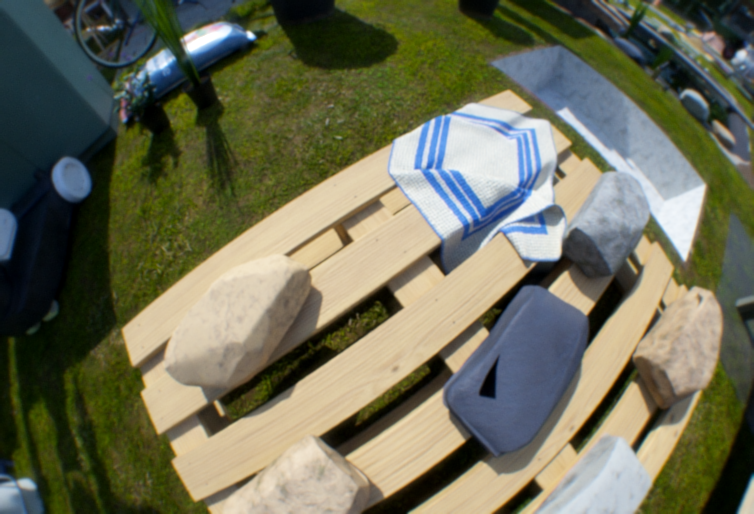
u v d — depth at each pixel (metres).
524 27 1.112
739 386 0.422
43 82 0.432
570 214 0.509
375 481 0.352
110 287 0.618
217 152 0.773
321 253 0.618
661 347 0.325
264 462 0.361
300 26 1.073
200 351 0.338
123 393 0.503
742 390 0.414
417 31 1.030
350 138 0.767
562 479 0.327
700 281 0.578
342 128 0.784
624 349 0.404
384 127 0.771
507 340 0.338
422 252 0.483
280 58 0.966
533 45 1.034
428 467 0.359
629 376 0.506
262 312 0.371
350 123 0.790
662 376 0.310
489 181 0.492
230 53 1.016
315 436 0.342
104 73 1.239
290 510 0.262
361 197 0.526
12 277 0.434
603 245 0.383
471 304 0.449
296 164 0.738
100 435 0.458
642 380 0.377
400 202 0.661
